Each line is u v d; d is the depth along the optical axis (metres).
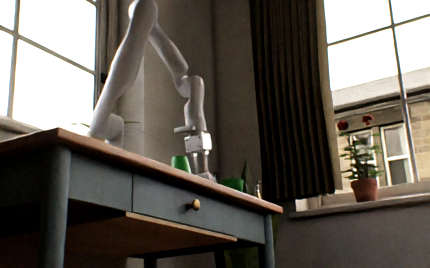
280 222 2.698
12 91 2.152
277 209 1.997
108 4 2.713
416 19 2.803
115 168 1.382
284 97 2.731
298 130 2.664
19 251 1.825
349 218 2.535
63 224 1.191
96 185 1.316
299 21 2.812
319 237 2.582
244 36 3.091
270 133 2.754
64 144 1.237
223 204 1.771
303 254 2.600
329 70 2.697
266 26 2.911
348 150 2.625
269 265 1.933
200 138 2.113
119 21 2.740
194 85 2.126
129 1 2.739
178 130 2.114
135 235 1.634
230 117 3.000
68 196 1.237
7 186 1.289
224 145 2.974
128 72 2.038
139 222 1.460
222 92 3.070
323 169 2.538
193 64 2.957
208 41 3.144
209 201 1.706
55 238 1.170
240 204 1.866
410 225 2.399
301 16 2.819
